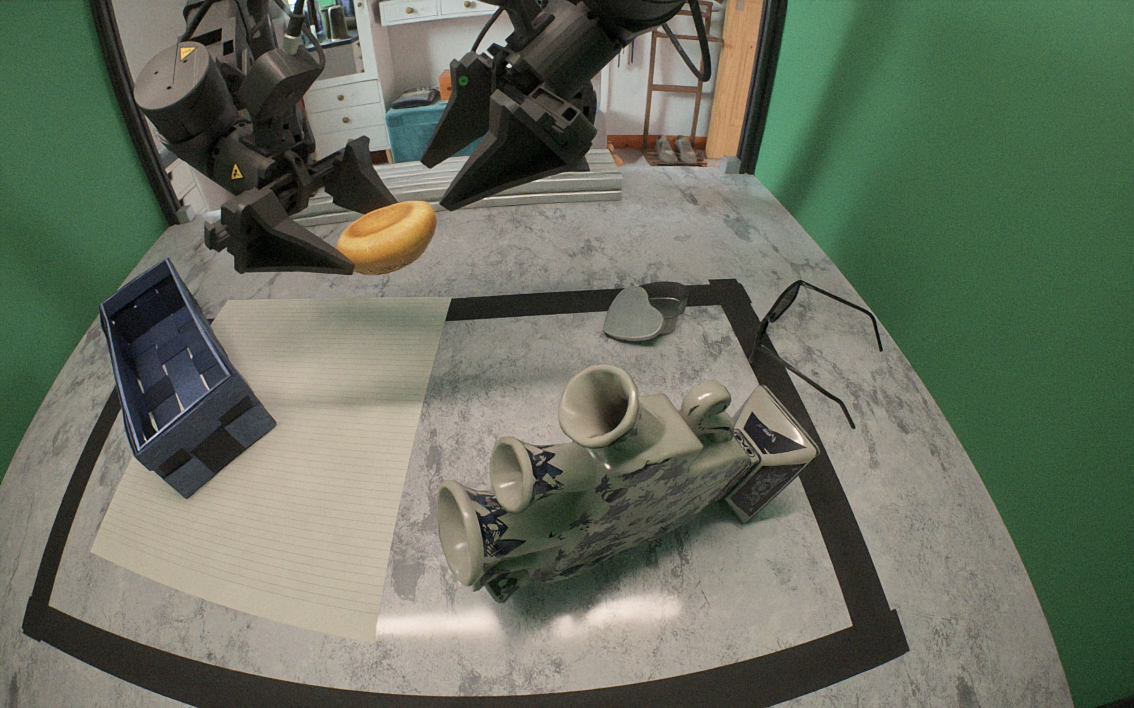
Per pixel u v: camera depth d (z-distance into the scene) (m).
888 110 0.423
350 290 0.535
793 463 0.282
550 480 0.181
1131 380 0.172
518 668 0.252
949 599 0.255
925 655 0.227
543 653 0.260
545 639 0.268
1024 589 0.241
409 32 2.069
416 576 0.297
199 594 0.259
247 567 0.284
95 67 0.425
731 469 0.251
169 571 0.266
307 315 0.501
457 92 0.300
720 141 2.533
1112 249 0.185
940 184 0.370
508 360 0.454
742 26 2.034
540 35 0.243
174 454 0.295
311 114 2.032
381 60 1.971
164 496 0.316
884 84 0.418
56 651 0.175
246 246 0.256
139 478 0.325
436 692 0.236
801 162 0.630
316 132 2.108
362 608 0.274
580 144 0.244
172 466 0.296
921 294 0.421
